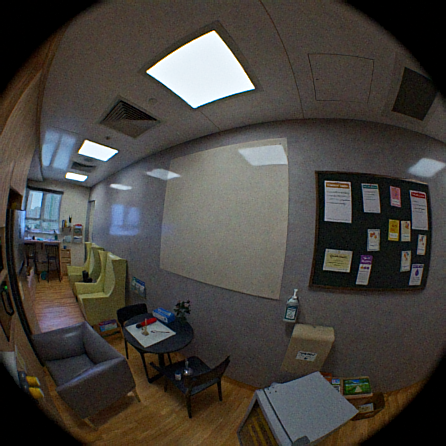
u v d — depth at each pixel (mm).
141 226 2075
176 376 914
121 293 2131
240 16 276
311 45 367
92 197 3665
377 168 783
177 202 1726
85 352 813
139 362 1362
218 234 1442
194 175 1632
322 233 1007
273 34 370
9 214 485
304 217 1095
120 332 1752
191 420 673
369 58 229
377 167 782
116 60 477
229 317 1338
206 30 384
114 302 1999
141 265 2038
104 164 2326
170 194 1796
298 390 513
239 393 1091
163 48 490
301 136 1110
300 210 1112
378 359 562
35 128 626
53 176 2483
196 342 1507
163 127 1439
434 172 404
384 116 609
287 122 1169
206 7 216
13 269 501
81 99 713
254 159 1310
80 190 3675
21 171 649
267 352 1121
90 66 424
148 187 2058
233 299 1333
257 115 1192
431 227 462
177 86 864
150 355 1560
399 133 603
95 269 2657
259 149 1290
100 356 740
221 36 429
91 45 249
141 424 473
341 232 934
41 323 1044
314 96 790
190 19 295
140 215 2107
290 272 1118
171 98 1002
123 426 363
